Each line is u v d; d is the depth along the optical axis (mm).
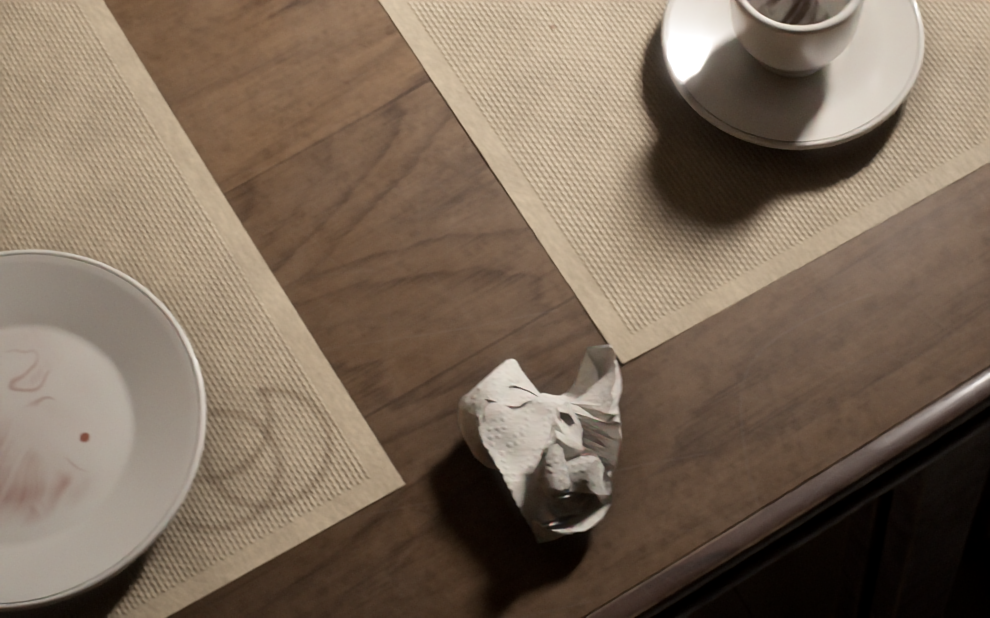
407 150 1157
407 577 1054
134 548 1045
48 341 1107
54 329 1110
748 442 1077
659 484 1070
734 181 1140
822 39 1110
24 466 1078
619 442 1053
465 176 1148
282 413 1094
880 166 1141
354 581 1054
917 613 1598
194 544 1065
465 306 1116
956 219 1126
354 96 1172
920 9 1182
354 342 1110
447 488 1073
